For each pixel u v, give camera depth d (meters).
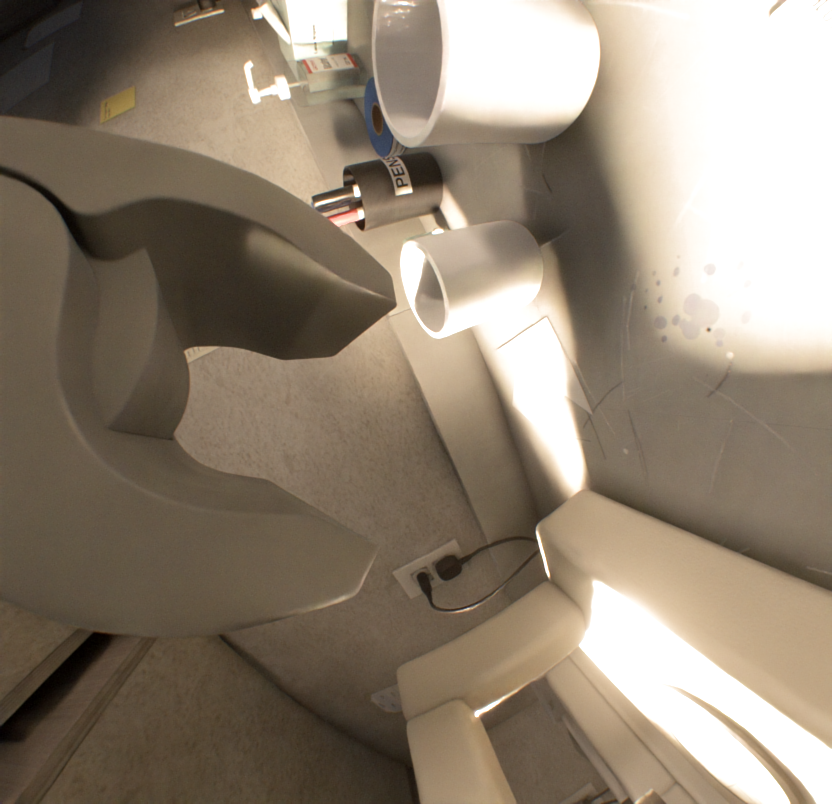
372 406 0.316
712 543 0.097
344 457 0.311
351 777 0.251
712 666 0.052
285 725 0.249
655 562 0.111
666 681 0.079
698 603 0.076
